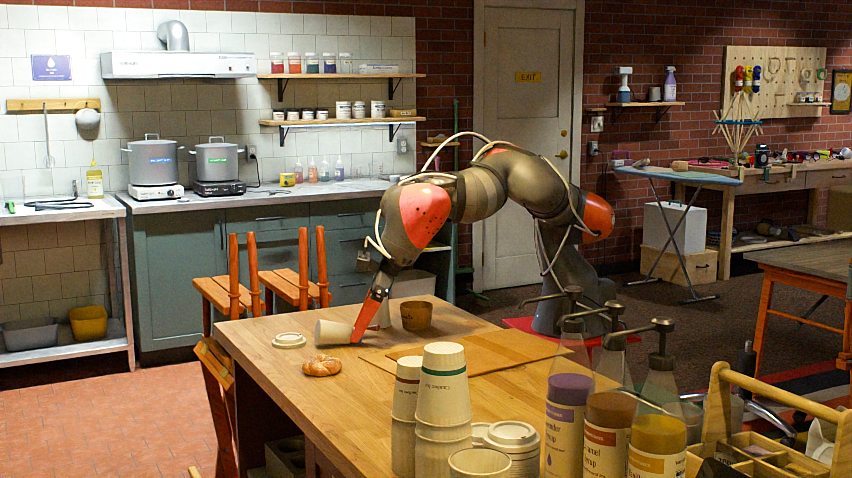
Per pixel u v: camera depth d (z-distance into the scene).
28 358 4.383
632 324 5.502
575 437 1.282
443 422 1.284
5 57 4.654
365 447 1.519
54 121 4.818
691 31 6.867
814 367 4.678
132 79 4.973
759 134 7.410
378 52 5.653
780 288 6.415
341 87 5.574
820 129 7.758
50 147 4.830
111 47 4.893
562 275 2.650
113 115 4.957
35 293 4.918
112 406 4.160
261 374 1.915
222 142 4.962
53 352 4.476
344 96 5.593
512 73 6.172
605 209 2.588
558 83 6.369
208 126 5.219
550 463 1.307
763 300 4.088
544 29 6.237
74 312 4.879
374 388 1.806
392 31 5.675
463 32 5.920
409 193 2.020
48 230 4.896
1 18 4.615
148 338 4.658
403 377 1.382
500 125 6.184
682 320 5.587
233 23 5.188
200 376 4.573
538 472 1.387
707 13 6.914
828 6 7.547
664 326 1.099
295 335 2.127
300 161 5.526
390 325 2.258
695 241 6.479
